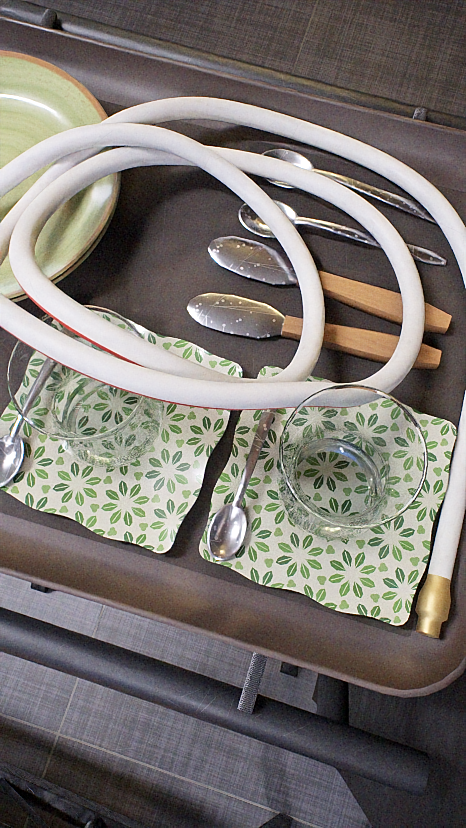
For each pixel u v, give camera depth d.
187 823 1.080
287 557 0.392
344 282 0.435
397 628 0.390
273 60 1.436
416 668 0.379
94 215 0.432
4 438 0.405
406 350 0.398
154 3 1.474
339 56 1.437
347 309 0.440
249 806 1.085
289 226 0.433
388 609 0.383
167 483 0.404
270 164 0.446
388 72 1.426
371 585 0.388
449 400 0.424
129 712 1.121
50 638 0.403
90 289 0.445
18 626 0.406
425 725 0.487
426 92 1.413
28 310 0.441
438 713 0.467
